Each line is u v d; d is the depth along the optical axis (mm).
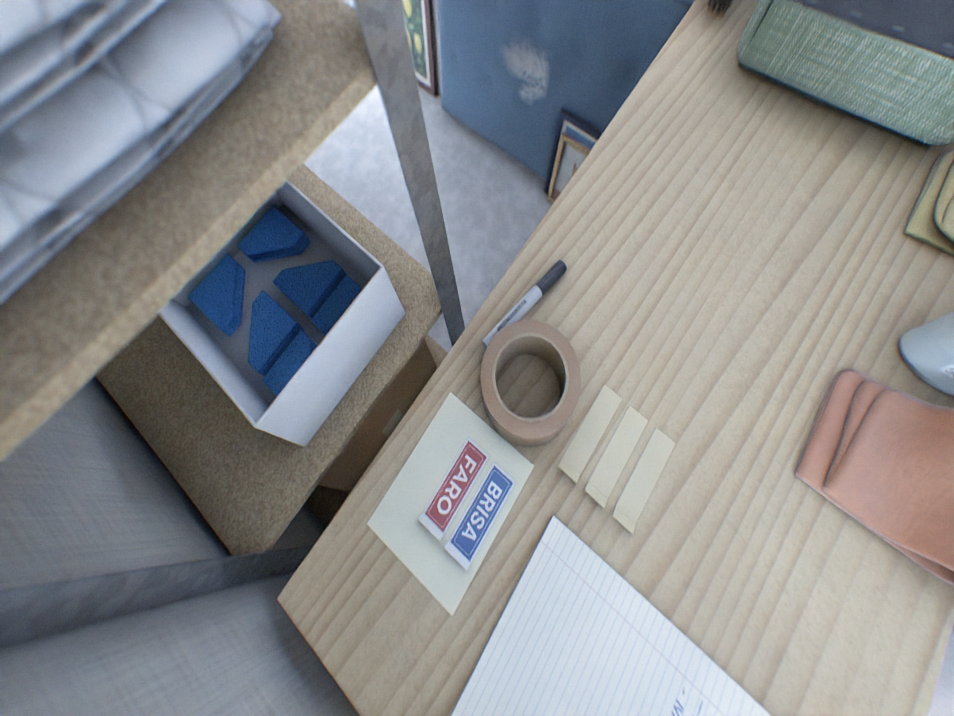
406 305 515
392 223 1571
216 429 476
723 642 358
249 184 216
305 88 237
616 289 473
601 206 512
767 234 486
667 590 372
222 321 492
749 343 444
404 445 428
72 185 192
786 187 506
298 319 512
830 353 436
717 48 587
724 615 364
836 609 363
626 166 530
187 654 313
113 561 328
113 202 216
